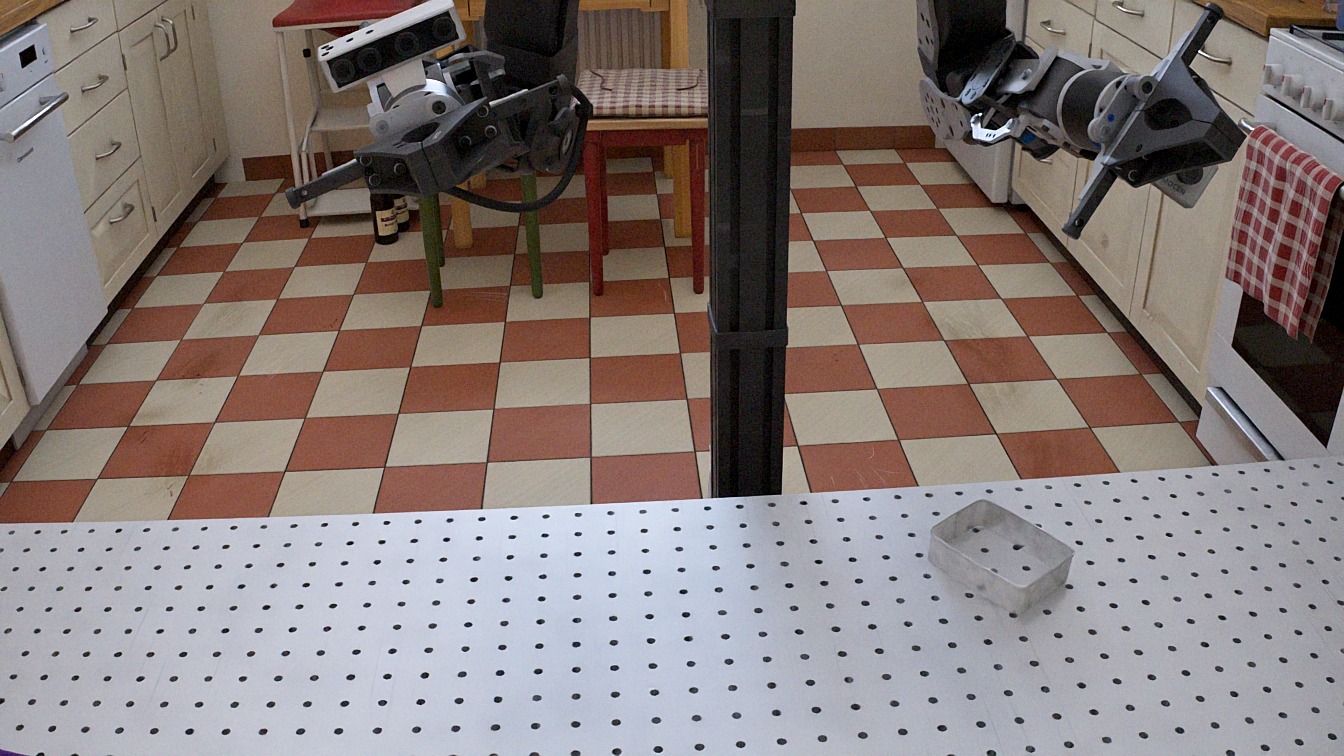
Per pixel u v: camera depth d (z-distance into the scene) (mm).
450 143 643
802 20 3666
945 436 2342
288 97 3215
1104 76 743
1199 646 767
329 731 716
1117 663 758
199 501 2171
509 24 893
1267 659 751
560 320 2816
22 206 2232
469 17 2909
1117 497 924
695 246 2862
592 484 2217
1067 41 2787
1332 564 836
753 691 748
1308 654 752
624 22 3518
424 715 730
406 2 3203
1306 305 1727
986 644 788
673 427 2389
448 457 2302
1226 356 2067
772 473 1092
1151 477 948
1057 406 2433
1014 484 945
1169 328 2360
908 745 703
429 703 740
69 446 2344
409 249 3215
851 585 840
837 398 2478
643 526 906
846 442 2327
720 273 987
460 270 3083
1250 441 1948
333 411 2461
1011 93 881
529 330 2773
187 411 2467
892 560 863
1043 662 762
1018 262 3078
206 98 3478
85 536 893
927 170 3708
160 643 784
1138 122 703
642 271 3054
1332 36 1715
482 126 674
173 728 713
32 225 2277
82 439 2369
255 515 2133
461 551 880
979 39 982
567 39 923
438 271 2845
